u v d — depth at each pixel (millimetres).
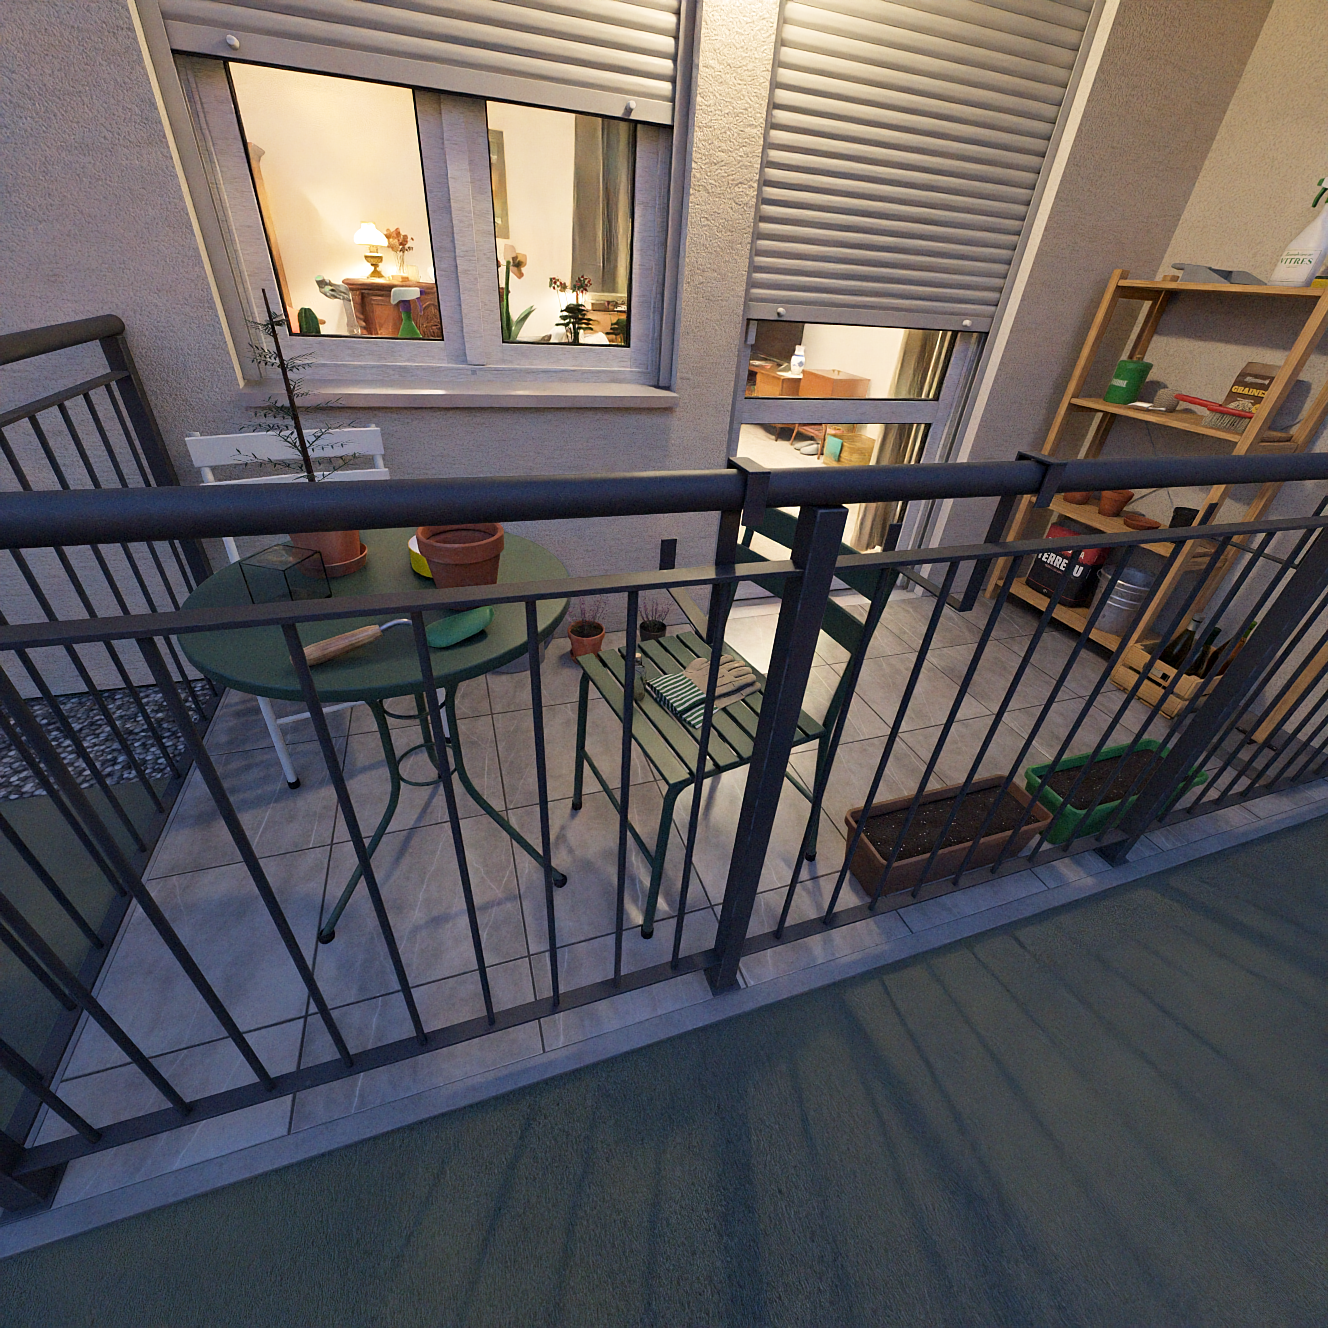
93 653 1754
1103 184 1978
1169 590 2077
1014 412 2363
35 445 1461
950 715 957
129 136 1244
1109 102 1843
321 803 1503
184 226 1342
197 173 1337
